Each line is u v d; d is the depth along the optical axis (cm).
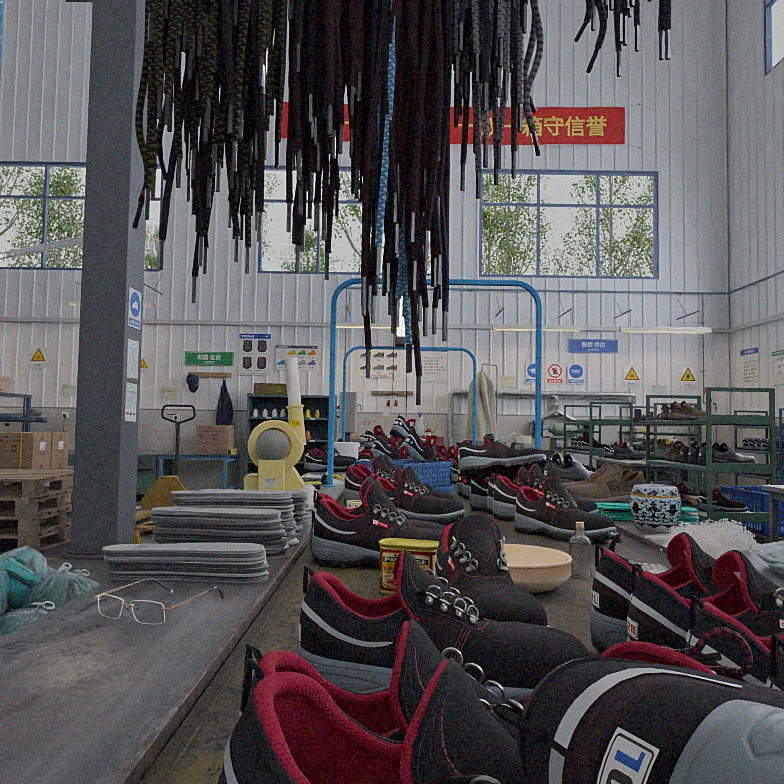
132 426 520.7
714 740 22.2
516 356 945.3
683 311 948.2
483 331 947.2
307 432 903.7
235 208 45.1
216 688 68.2
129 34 514.5
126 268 505.3
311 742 36.4
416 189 39.7
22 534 501.6
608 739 23.9
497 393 925.4
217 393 943.2
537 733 25.9
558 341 946.3
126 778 48.8
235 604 100.0
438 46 40.1
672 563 82.6
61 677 70.4
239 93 39.2
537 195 960.0
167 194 40.1
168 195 40.1
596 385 943.0
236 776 30.6
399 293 41.1
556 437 884.7
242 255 951.5
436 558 100.1
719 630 33.7
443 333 39.9
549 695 27.0
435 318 44.6
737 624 52.1
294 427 217.3
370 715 44.6
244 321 942.5
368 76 41.4
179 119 40.4
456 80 40.8
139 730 58.6
